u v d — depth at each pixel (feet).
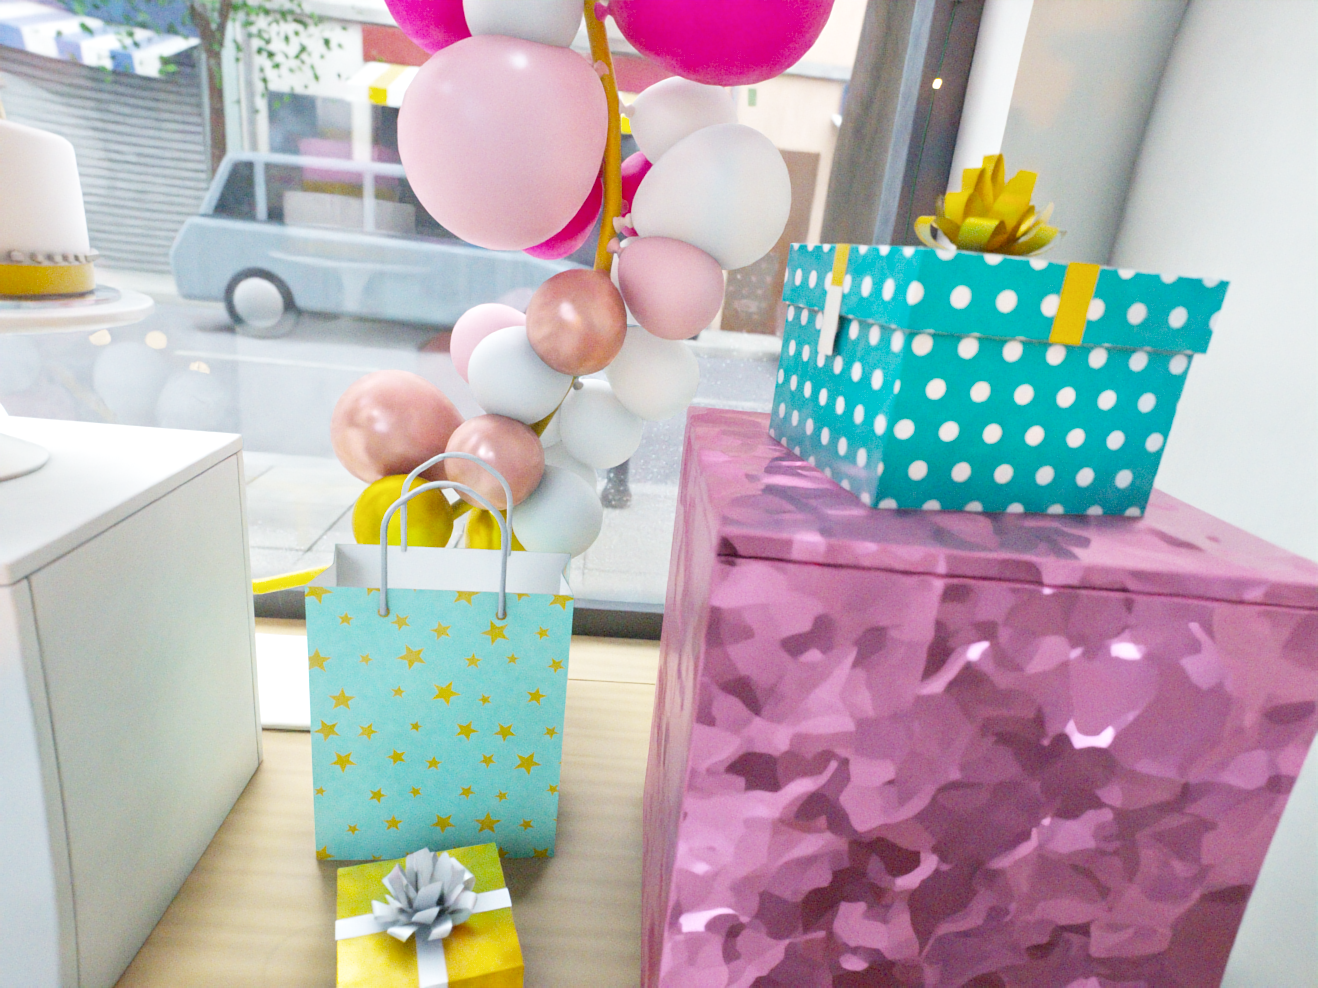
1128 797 1.220
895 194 2.777
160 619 1.673
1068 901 1.284
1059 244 2.488
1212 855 1.253
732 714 1.176
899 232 2.783
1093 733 1.184
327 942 1.758
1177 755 1.196
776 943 1.314
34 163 1.400
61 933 1.443
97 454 1.747
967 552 1.096
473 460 1.949
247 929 1.770
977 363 1.197
